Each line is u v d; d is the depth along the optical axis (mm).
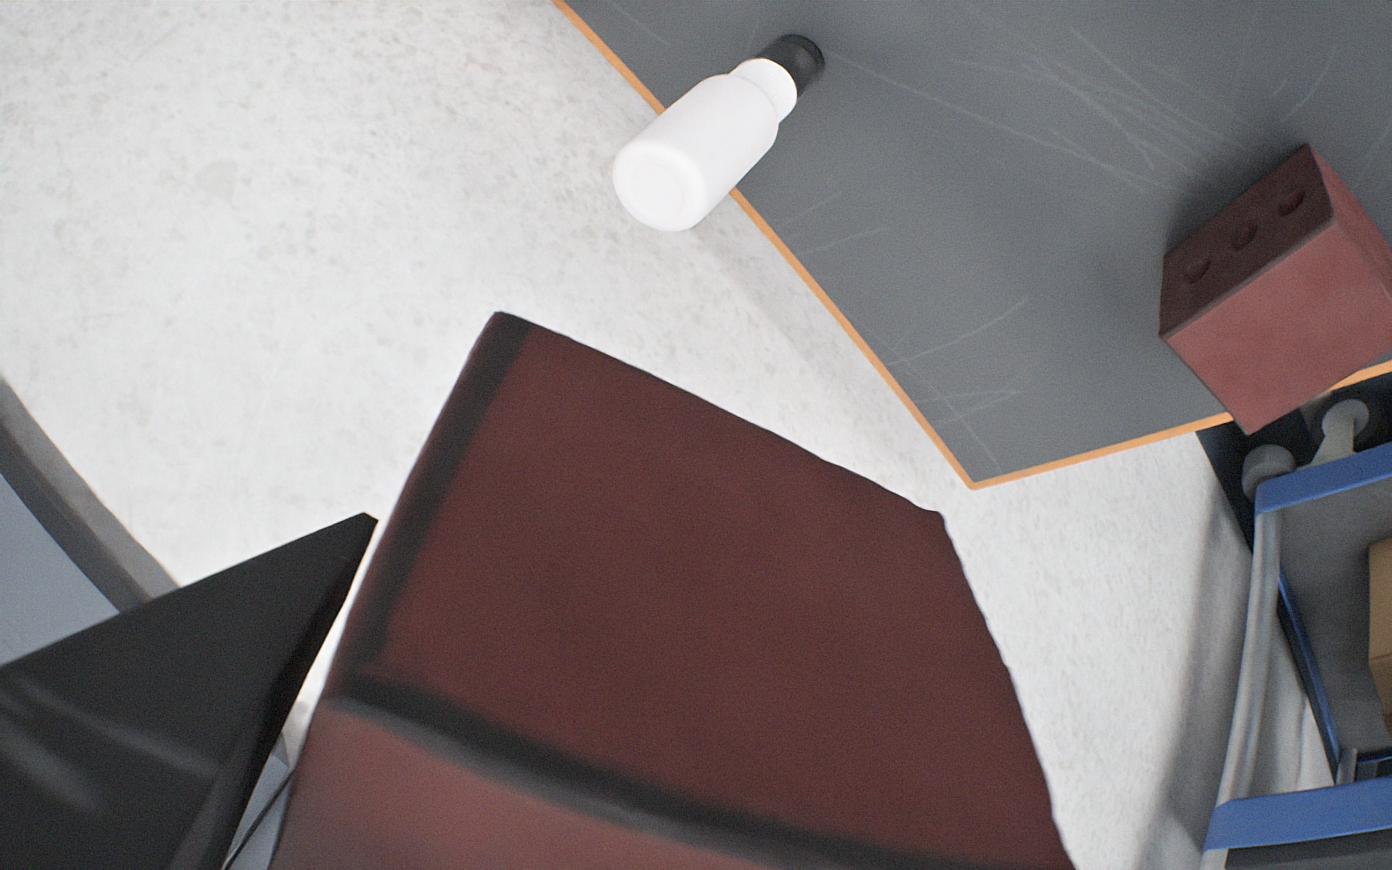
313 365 275
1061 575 531
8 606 173
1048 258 295
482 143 340
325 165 293
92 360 223
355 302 290
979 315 329
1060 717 496
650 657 51
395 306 300
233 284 262
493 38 357
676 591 58
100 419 222
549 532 56
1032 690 482
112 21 240
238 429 253
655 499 66
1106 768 522
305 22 298
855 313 359
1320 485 617
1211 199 244
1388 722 569
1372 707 751
